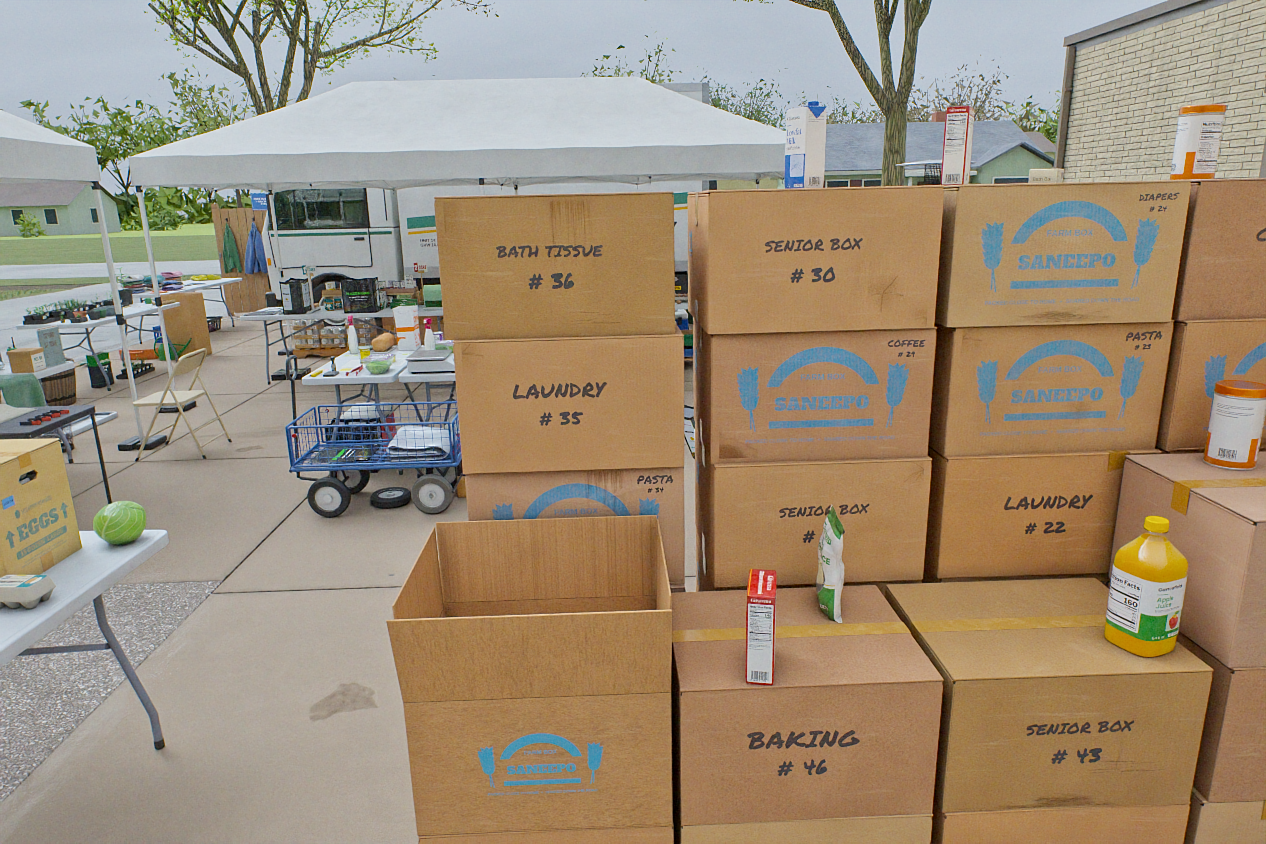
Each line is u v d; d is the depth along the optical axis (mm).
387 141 7527
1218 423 1801
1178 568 1601
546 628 1480
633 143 7397
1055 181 2005
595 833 1648
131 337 12390
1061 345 1874
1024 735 1620
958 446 1926
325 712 3075
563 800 1623
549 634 1487
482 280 1786
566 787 1615
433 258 11588
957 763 1633
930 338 1853
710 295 1801
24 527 2490
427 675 1524
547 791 1616
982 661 1640
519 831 1639
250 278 14418
